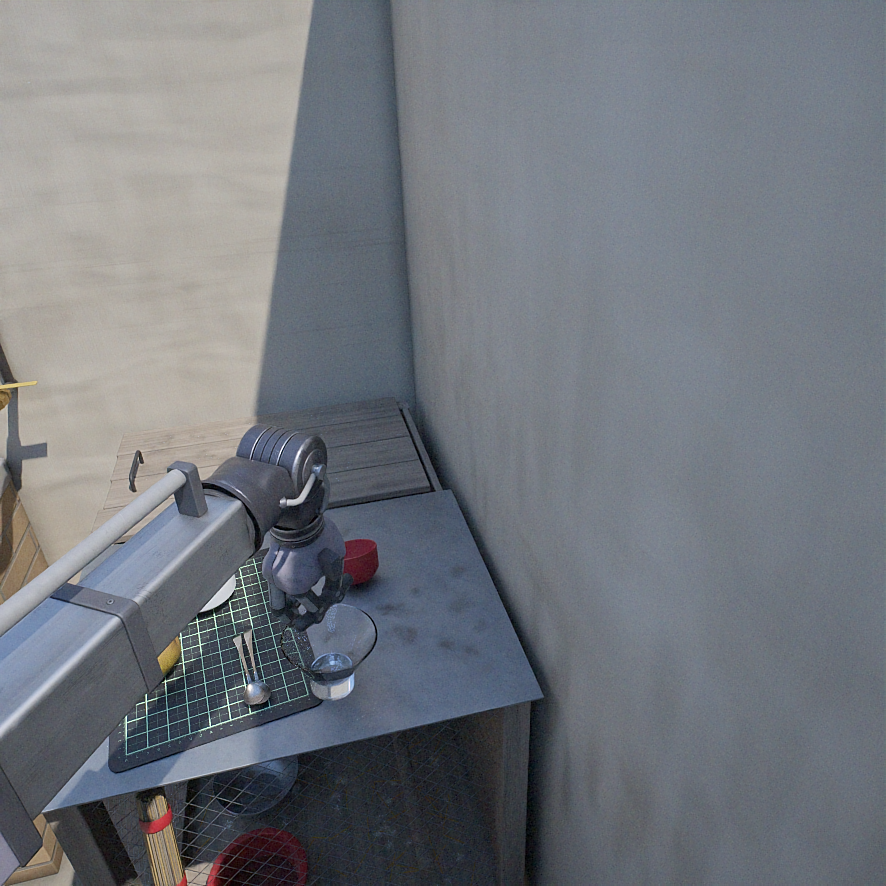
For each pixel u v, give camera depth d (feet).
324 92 4.504
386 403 5.392
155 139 4.409
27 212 4.439
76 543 5.664
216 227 4.747
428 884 4.181
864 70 1.024
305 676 3.142
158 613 1.667
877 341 1.075
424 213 4.266
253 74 4.363
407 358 5.557
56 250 4.584
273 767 4.843
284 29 4.286
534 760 3.630
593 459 2.248
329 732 2.894
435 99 3.567
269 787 4.740
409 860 4.307
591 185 1.962
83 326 4.857
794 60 1.154
